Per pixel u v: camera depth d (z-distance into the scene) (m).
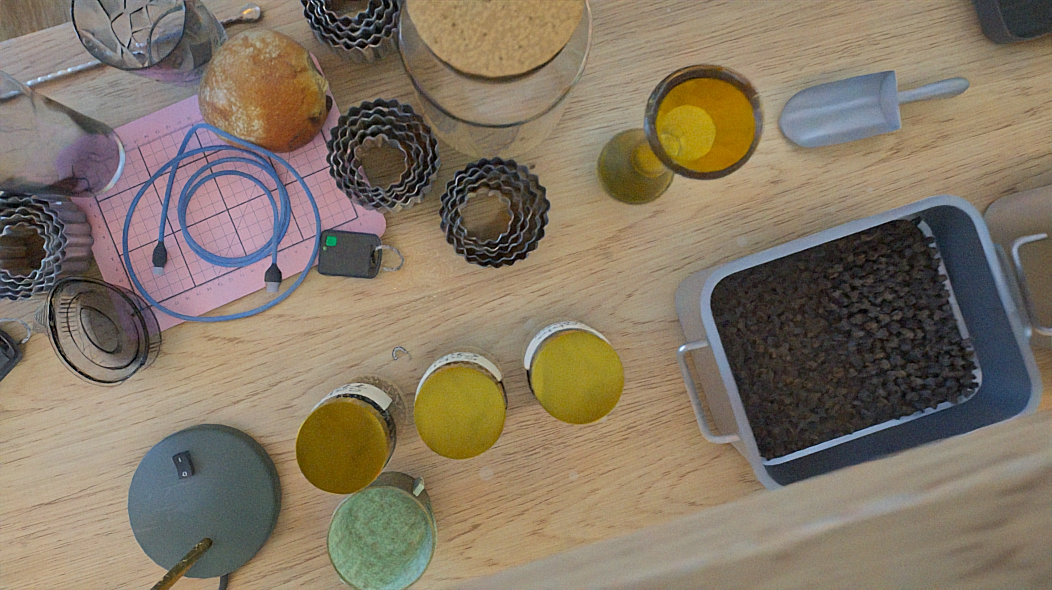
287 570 0.496
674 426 0.498
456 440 0.403
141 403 0.501
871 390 0.445
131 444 0.500
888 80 0.488
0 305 0.505
